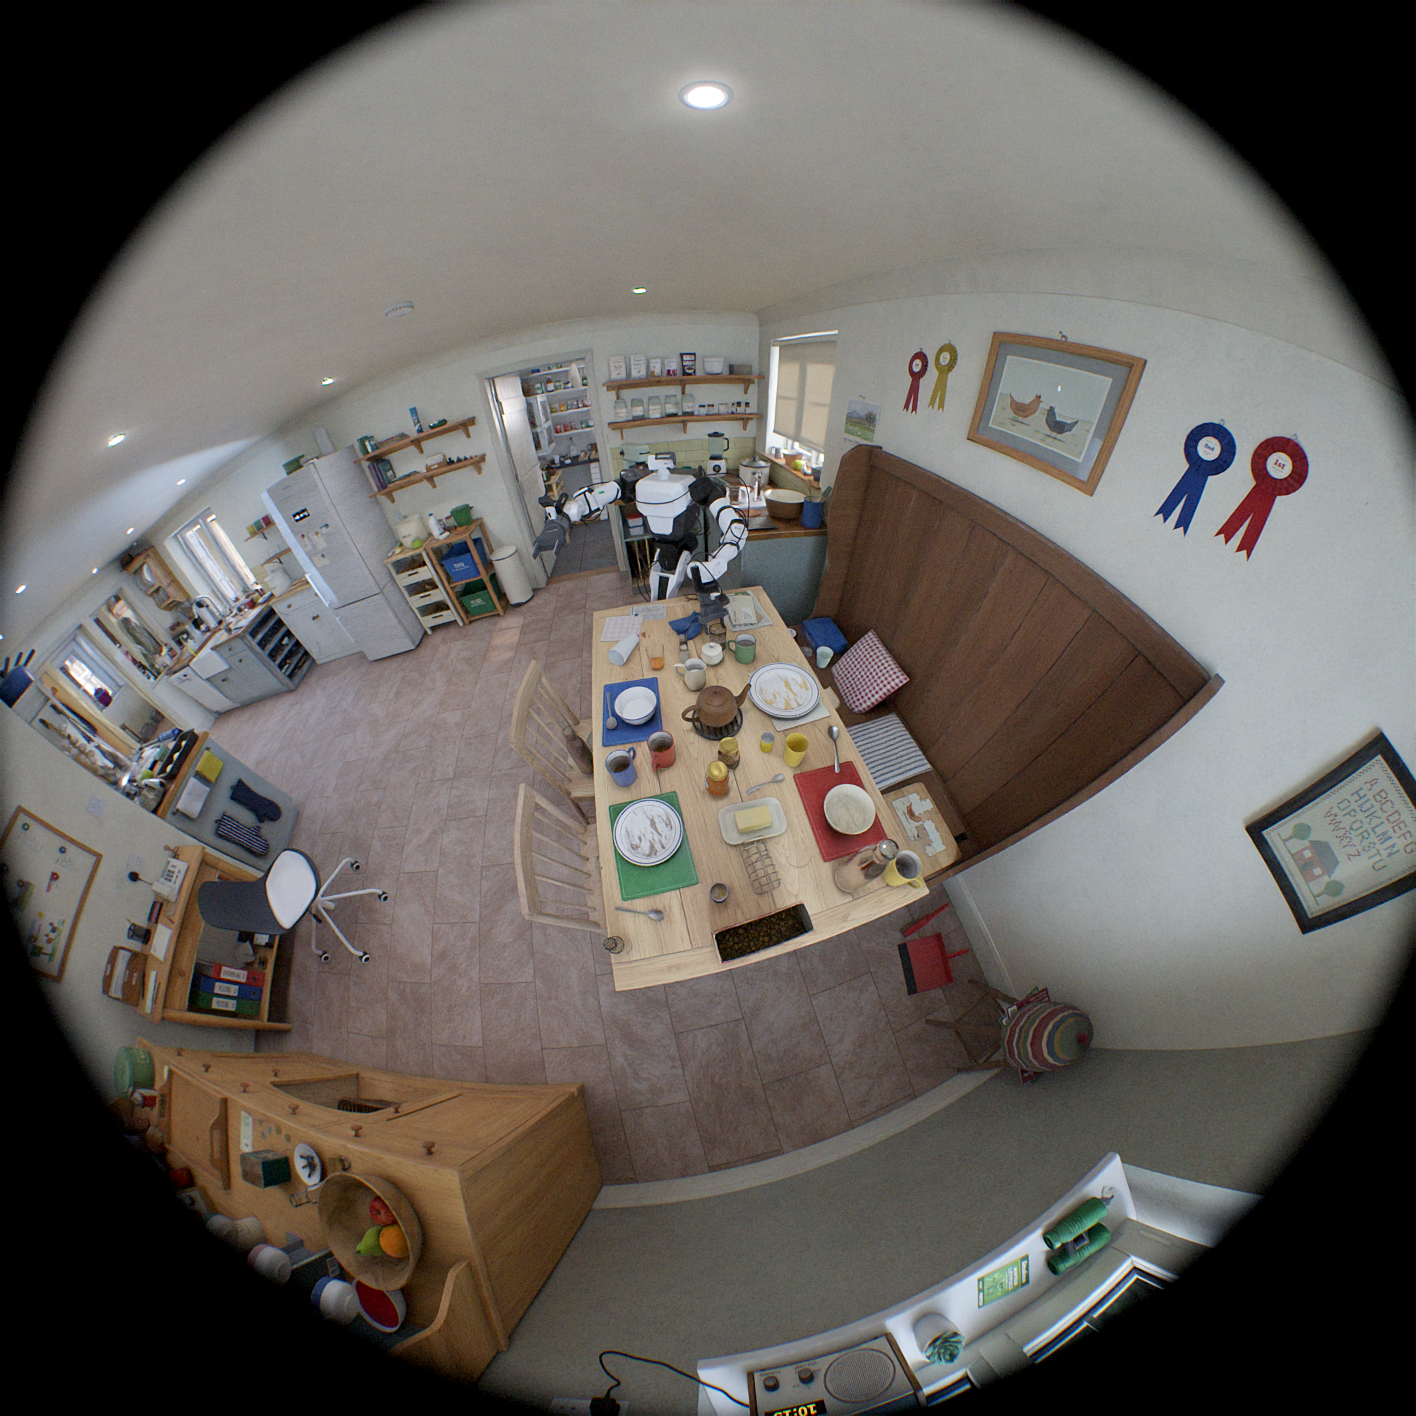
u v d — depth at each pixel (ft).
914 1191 1.199
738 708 4.062
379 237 0.814
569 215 1.441
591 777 4.598
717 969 2.338
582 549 12.524
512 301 3.305
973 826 3.900
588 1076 3.017
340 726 6.778
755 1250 0.958
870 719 5.257
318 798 5.337
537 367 6.355
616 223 1.724
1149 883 1.683
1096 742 2.206
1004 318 1.895
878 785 4.289
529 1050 3.150
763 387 7.559
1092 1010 1.922
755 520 6.537
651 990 3.907
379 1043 2.649
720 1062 3.252
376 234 0.769
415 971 3.583
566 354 6.135
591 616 9.526
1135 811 1.915
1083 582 2.093
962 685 3.886
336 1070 1.893
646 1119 2.678
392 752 6.359
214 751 3.105
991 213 0.931
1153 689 1.650
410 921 4.105
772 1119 2.692
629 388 7.193
